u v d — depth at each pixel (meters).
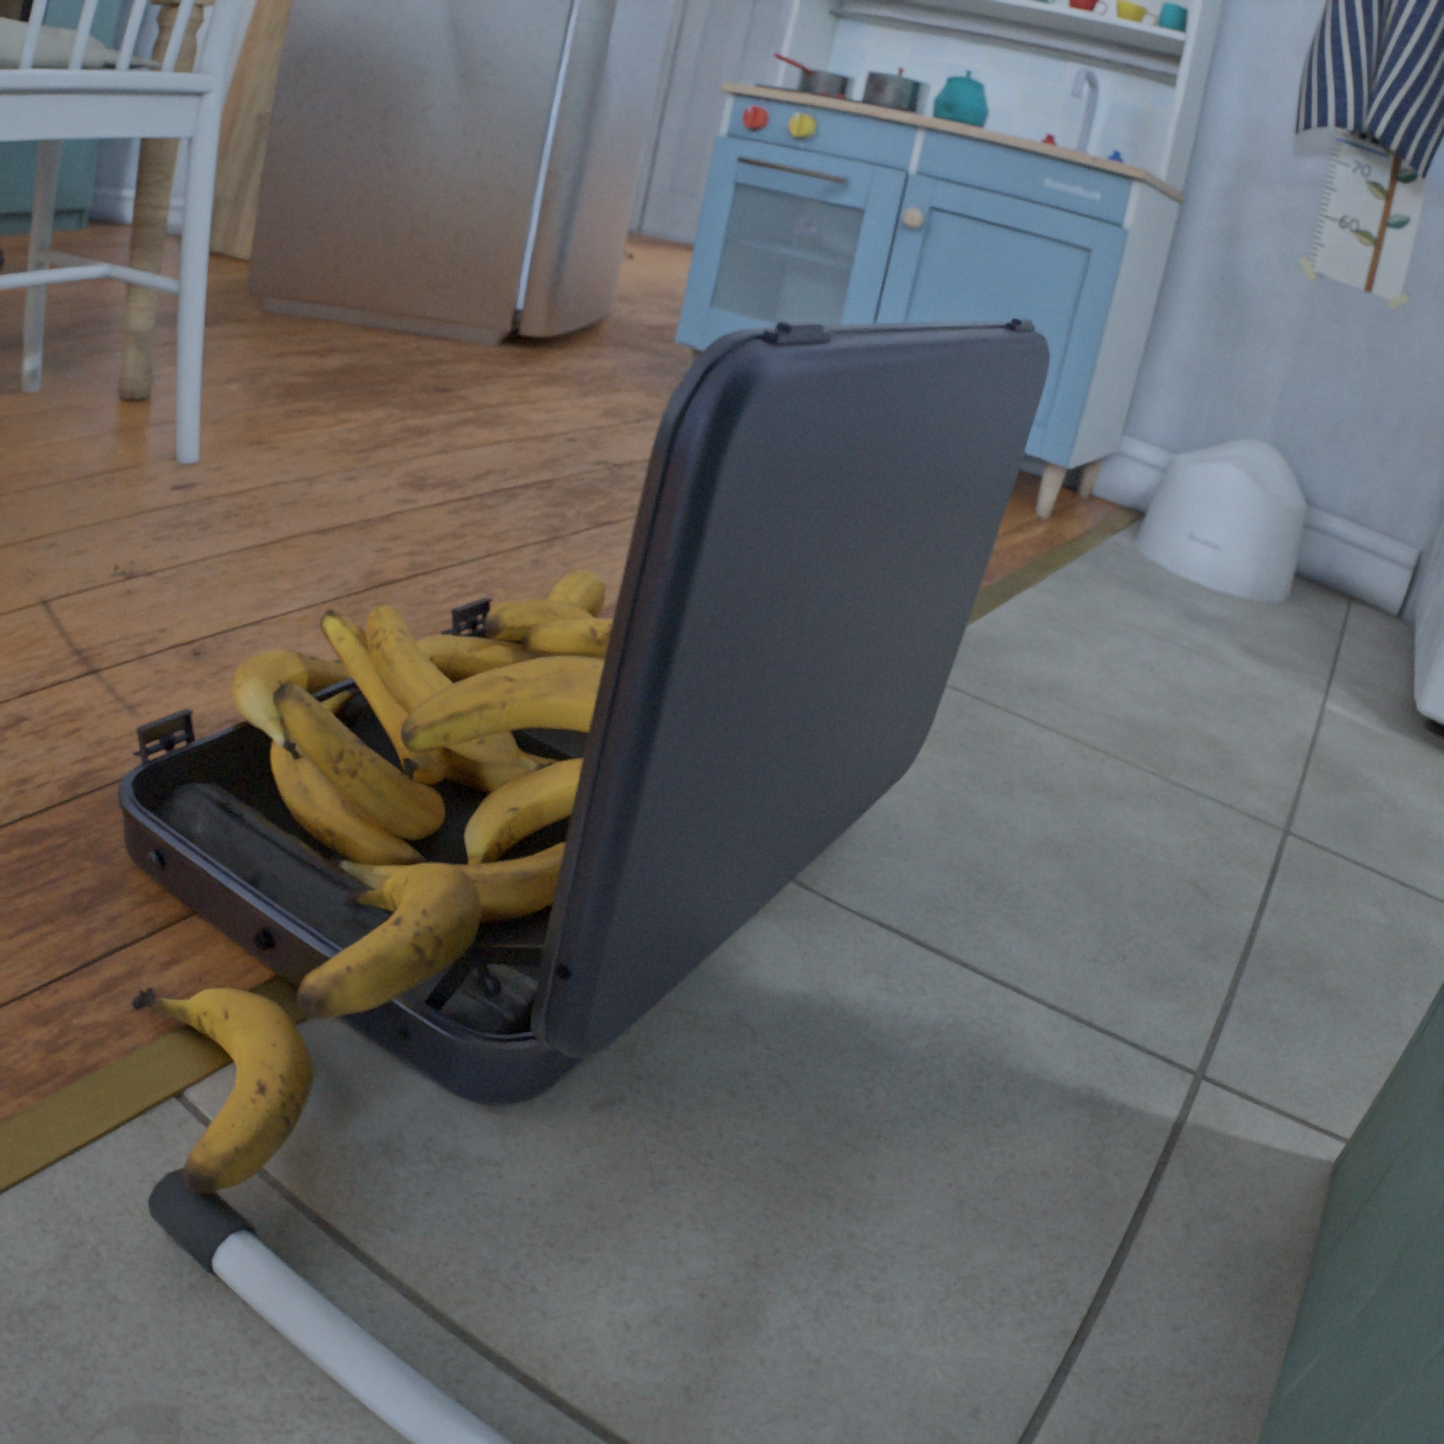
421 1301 0.434
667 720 0.430
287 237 2.119
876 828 0.859
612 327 2.656
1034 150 1.618
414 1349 0.410
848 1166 0.553
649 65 2.259
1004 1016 0.684
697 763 0.472
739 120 1.866
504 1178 0.505
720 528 0.402
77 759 0.720
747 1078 0.599
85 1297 0.382
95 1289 0.387
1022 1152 0.579
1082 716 1.123
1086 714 1.130
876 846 0.836
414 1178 0.492
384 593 1.063
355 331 2.150
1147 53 1.746
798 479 0.442
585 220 2.167
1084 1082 0.638
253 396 1.609
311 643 0.945
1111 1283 0.503
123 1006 0.537
